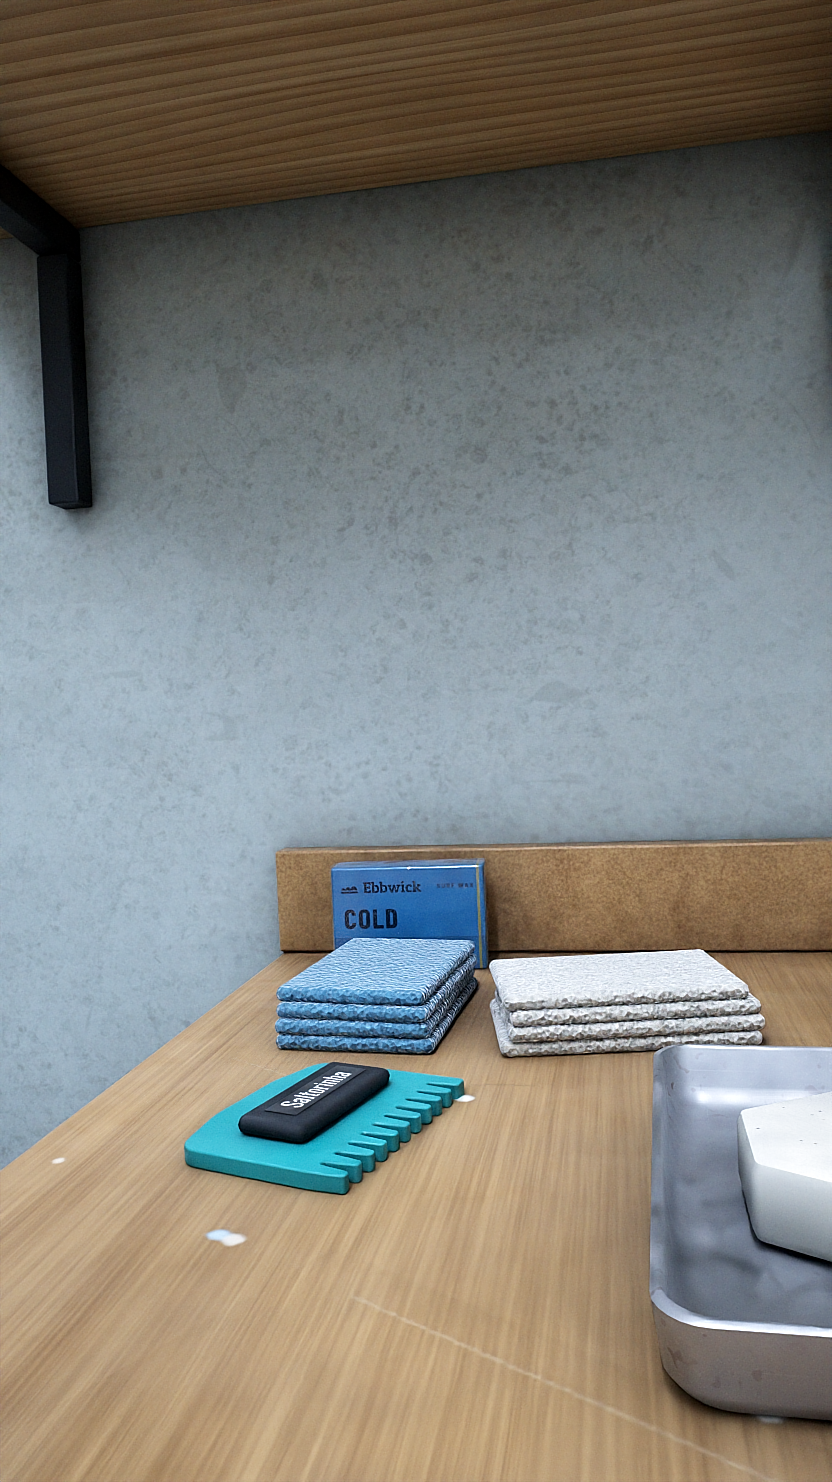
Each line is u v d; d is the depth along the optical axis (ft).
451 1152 1.116
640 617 1.972
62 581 2.176
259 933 2.134
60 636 2.182
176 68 1.607
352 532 2.062
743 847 1.902
